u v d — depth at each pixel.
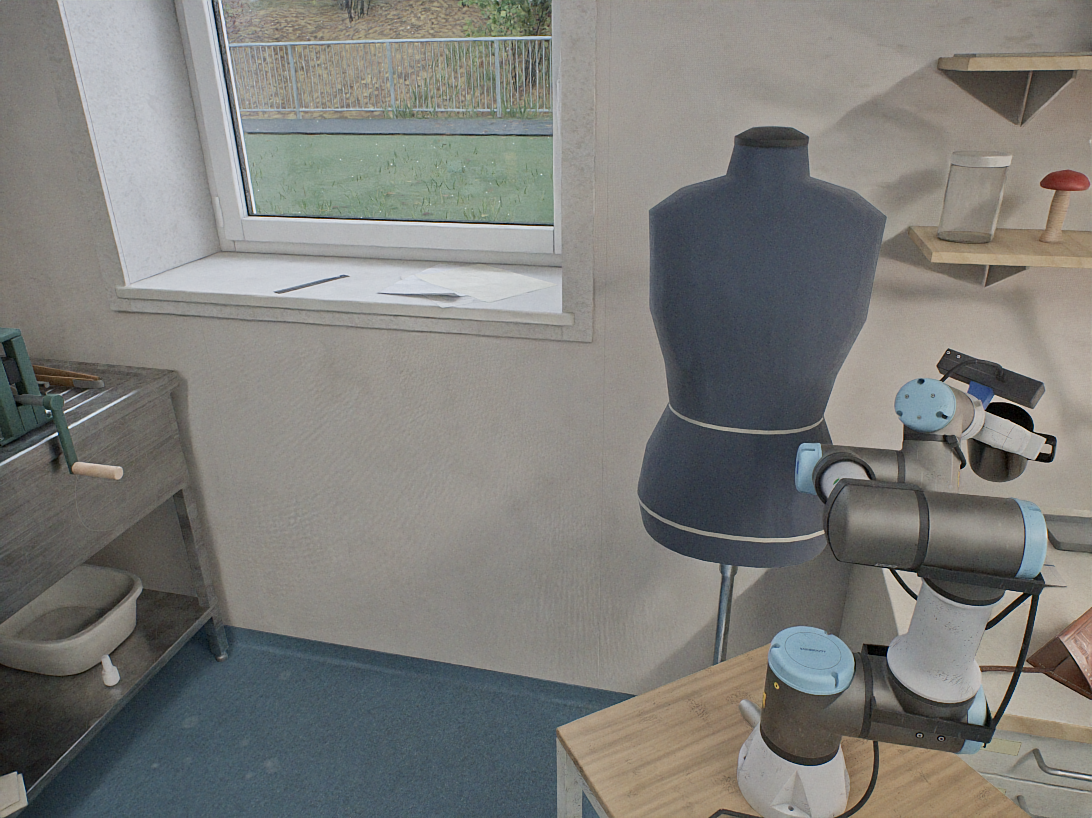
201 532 2.116
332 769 1.918
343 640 2.230
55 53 1.693
